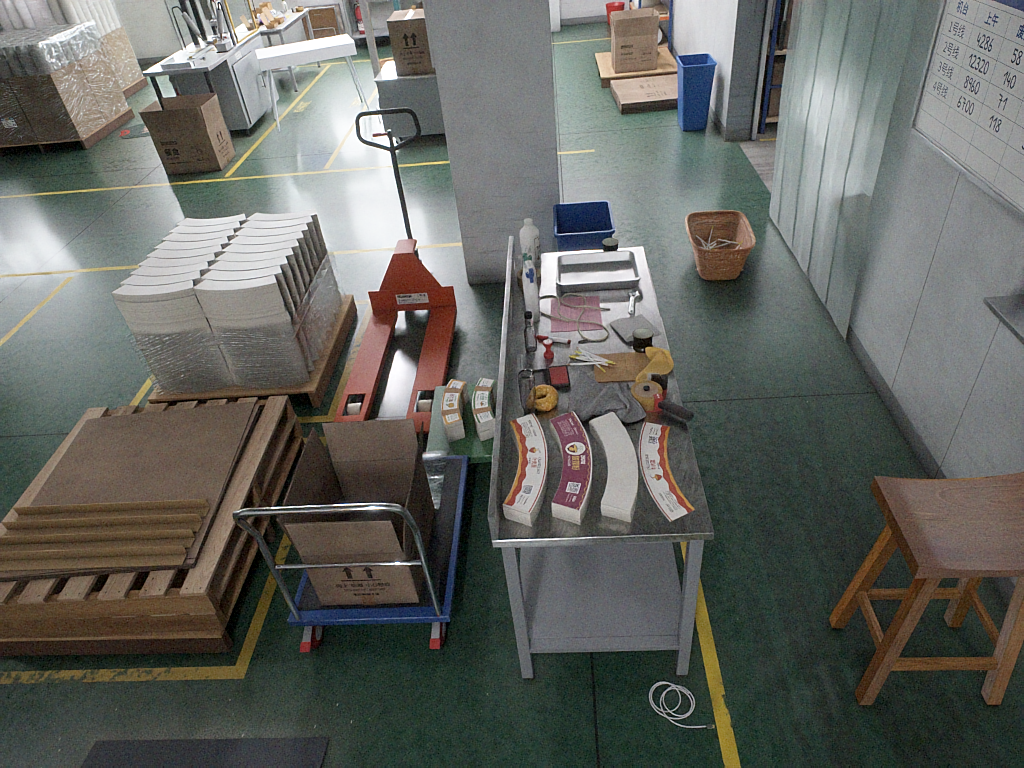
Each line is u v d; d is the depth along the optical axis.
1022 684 2.295
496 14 3.675
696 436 3.354
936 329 2.901
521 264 3.205
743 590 2.667
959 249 2.702
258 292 3.408
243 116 7.567
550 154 4.134
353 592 2.496
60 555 2.562
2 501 3.431
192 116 6.608
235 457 2.942
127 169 7.238
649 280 2.991
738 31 5.775
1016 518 1.936
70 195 6.776
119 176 7.087
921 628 2.481
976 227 2.583
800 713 2.286
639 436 2.234
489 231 4.456
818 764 2.160
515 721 2.349
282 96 8.973
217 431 3.082
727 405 3.510
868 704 2.281
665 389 2.398
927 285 2.954
